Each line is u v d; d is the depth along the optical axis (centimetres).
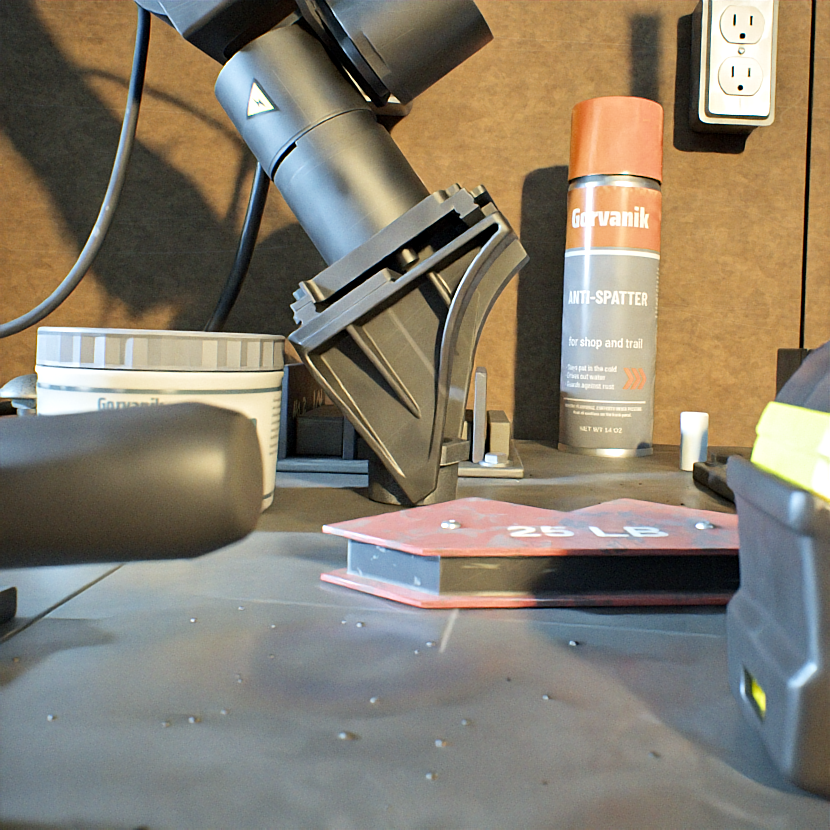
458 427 41.5
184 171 68.1
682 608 23.9
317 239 38.0
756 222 70.1
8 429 11.8
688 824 13.0
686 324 69.9
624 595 24.1
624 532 25.8
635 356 57.2
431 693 17.5
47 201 67.7
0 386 67.6
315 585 24.8
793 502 13.3
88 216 67.8
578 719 16.5
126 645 19.5
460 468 45.7
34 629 20.4
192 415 11.9
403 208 37.0
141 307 68.0
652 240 57.9
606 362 56.8
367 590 24.1
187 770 14.1
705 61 65.4
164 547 11.7
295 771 14.1
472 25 37.3
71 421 11.9
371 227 36.5
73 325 67.8
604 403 56.9
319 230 37.6
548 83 69.3
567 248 59.3
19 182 67.6
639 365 57.3
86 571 25.4
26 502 11.3
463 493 40.9
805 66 70.2
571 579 23.9
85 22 67.7
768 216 70.1
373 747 15.1
